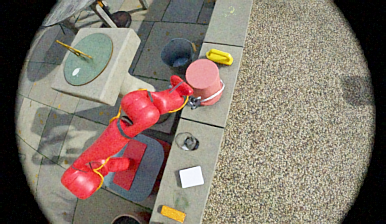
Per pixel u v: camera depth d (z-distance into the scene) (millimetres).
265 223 1050
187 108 876
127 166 1020
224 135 1257
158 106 461
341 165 1044
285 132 1182
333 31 1308
